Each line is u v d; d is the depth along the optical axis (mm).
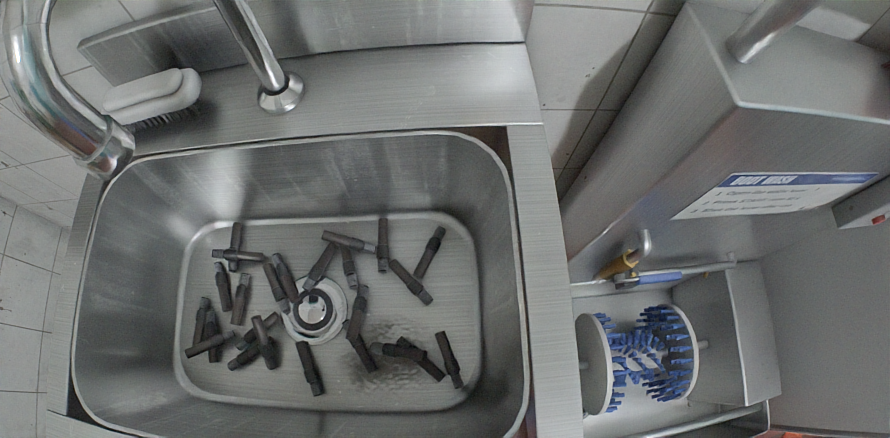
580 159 542
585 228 540
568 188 639
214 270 367
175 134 286
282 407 313
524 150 270
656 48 326
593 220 508
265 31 278
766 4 185
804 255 695
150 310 311
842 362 546
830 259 612
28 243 603
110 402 226
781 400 719
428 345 338
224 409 290
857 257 535
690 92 269
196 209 358
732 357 724
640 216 423
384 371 329
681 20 264
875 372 452
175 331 339
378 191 348
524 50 307
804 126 233
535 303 230
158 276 329
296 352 336
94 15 235
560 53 340
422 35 299
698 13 249
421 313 350
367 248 362
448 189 344
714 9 252
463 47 309
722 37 239
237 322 339
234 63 307
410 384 325
